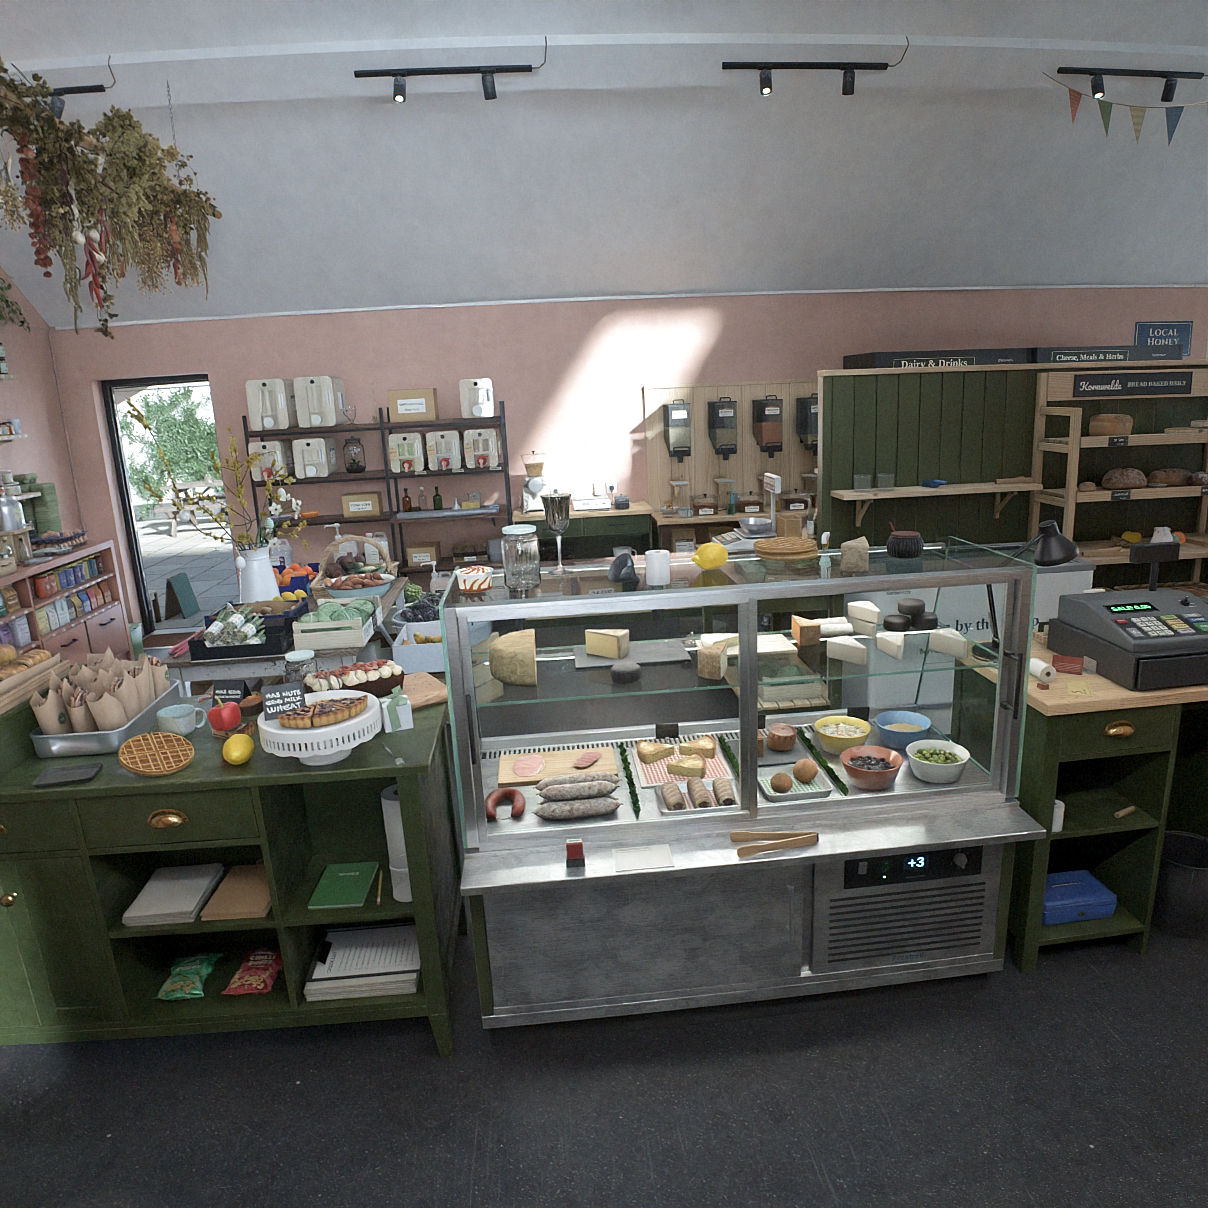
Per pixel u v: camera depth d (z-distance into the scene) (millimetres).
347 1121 2100
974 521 4601
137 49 4380
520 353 6601
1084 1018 2313
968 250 6409
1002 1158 1898
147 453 14524
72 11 4145
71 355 6289
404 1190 1900
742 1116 2069
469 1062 2287
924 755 2439
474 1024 2432
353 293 6266
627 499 6475
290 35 4417
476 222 5760
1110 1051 2187
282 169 5200
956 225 6157
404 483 6756
